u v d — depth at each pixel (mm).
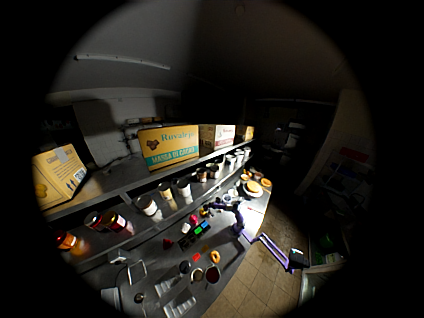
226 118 5184
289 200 1648
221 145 593
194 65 1150
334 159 896
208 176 816
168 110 2207
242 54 789
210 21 357
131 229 298
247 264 701
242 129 930
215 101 3983
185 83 1923
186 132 355
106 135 1524
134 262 309
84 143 2475
